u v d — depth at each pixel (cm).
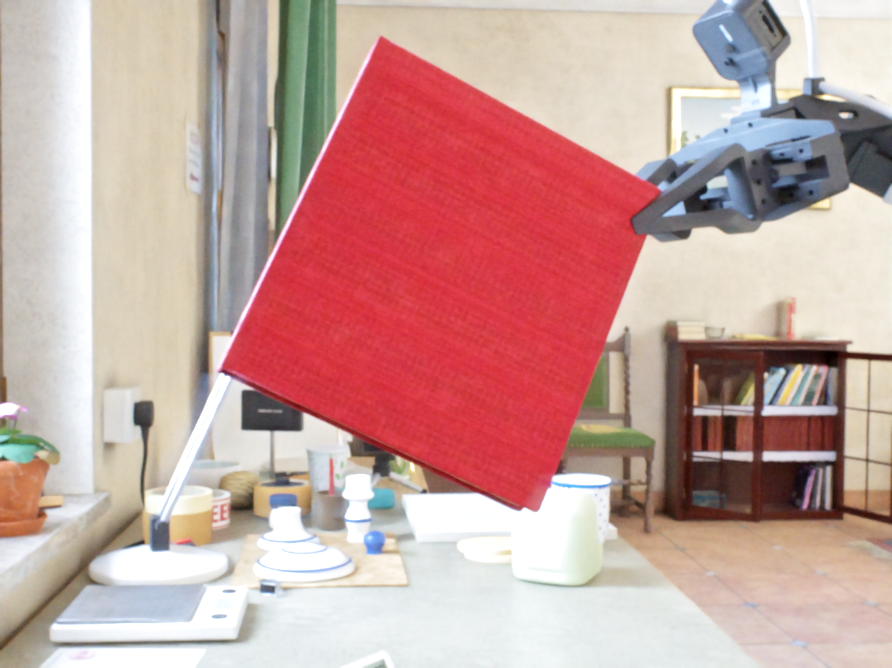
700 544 497.4
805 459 555.1
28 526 129.4
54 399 155.5
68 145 154.3
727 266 569.8
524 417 60.8
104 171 162.5
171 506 140.3
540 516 137.1
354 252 59.2
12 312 154.7
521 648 112.7
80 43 153.8
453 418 59.6
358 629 118.7
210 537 160.1
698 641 115.5
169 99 216.4
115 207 169.8
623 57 561.7
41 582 131.6
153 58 199.8
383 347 59.0
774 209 65.8
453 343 60.1
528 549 137.9
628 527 533.8
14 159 153.8
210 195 275.0
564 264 62.7
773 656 341.6
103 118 161.7
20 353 155.0
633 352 568.2
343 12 551.0
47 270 154.8
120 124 173.0
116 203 170.5
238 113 261.9
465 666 107.1
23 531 129.3
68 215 154.7
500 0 553.2
